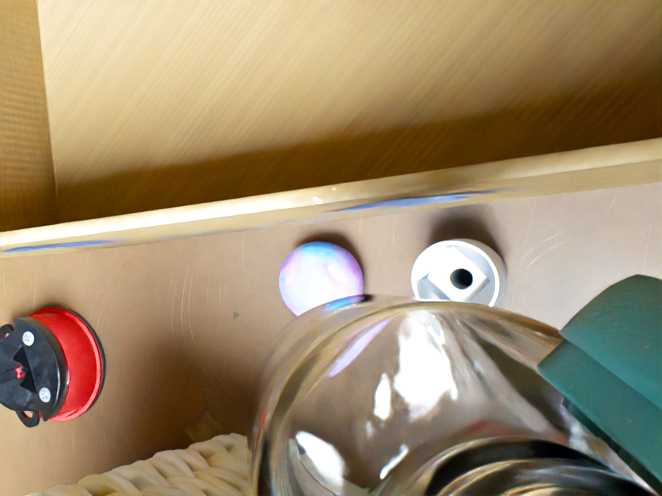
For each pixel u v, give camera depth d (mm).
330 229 382
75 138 460
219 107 411
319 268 350
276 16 395
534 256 335
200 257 419
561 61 328
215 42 413
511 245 339
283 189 391
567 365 61
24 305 482
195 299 420
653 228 312
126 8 443
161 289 431
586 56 323
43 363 422
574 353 62
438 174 182
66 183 462
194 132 418
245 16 404
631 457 57
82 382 434
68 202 461
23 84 456
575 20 325
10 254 373
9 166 435
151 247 435
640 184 313
